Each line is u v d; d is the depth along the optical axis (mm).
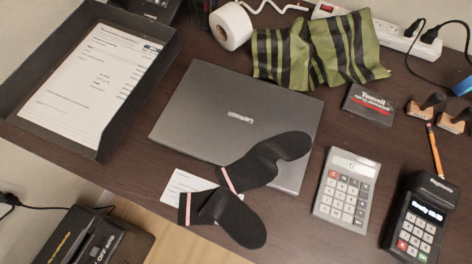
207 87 585
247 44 674
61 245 732
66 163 526
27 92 582
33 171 739
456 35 669
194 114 555
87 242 738
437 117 599
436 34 620
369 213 493
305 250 472
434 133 582
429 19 664
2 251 747
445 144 571
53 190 842
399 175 538
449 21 590
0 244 731
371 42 643
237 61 649
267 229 486
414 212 477
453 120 565
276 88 589
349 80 611
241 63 647
